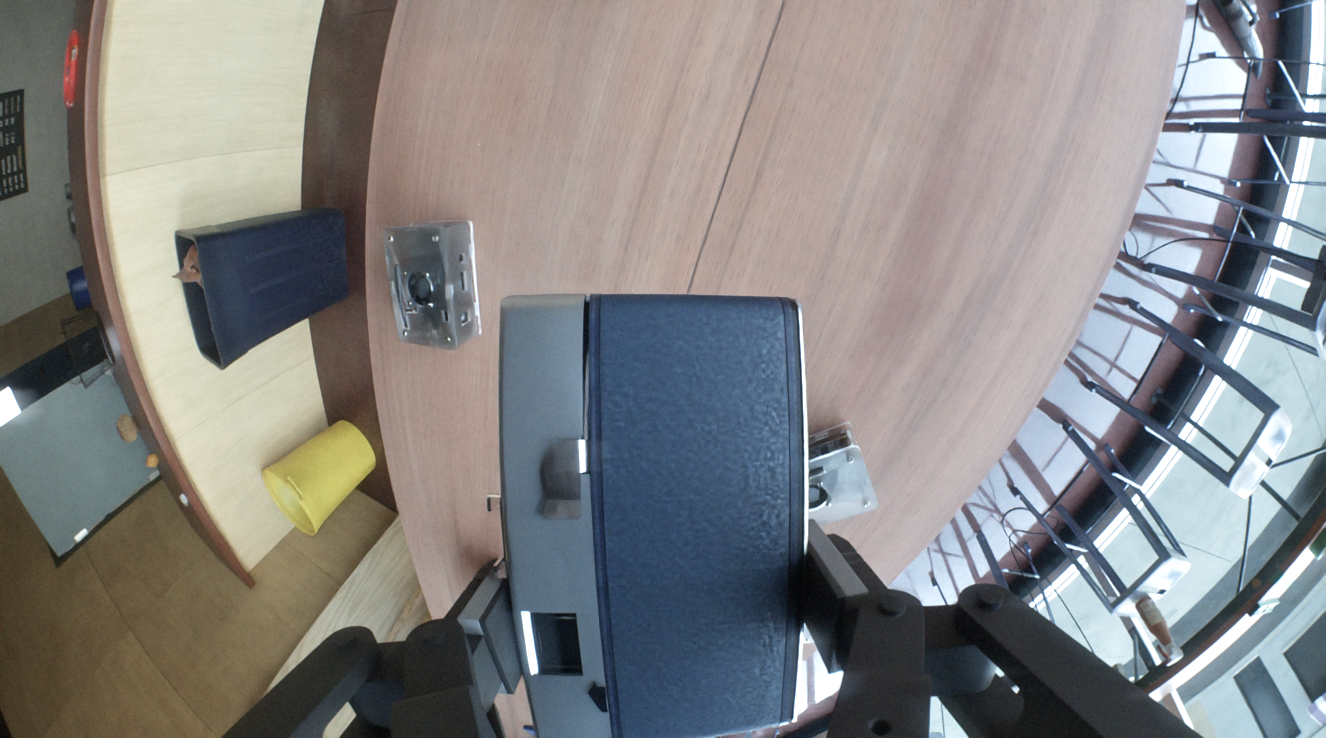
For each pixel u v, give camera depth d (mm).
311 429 1941
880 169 220
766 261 260
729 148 231
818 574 79
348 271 1551
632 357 83
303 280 1292
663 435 82
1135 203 179
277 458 1678
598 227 267
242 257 945
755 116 220
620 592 78
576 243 274
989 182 207
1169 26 103
